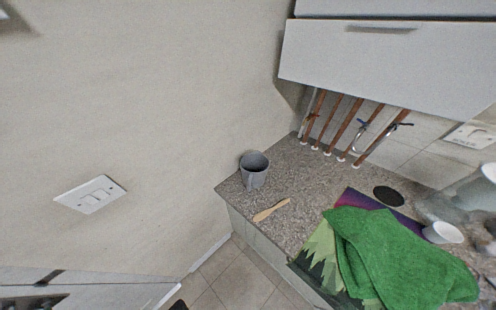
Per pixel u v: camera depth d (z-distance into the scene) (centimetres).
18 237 28.4
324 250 48.7
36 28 17.8
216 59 34.8
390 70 29.8
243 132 58.8
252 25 36.1
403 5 26.0
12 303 34.2
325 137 81.9
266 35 40.4
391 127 47.9
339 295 41.2
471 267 44.2
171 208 55.2
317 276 44.1
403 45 27.0
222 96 42.0
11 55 17.7
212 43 32.2
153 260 67.9
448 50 24.2
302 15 36.1
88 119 25.6
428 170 59.9
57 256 35.8
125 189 37.9
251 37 37.7
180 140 40.8
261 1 34.3
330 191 63.3
